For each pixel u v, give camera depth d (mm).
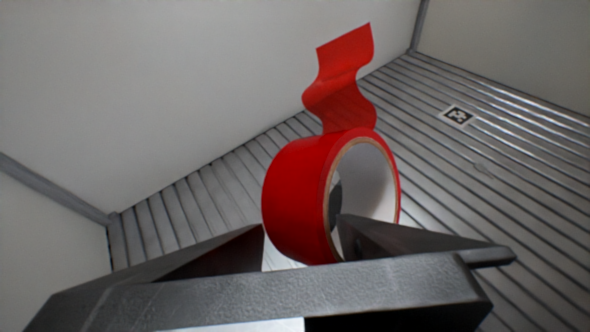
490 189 548
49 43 379
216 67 551
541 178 540
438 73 827
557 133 609
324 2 605
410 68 866
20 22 350
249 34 548
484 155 599
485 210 512
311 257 117
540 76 663
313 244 110
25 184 461
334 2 621
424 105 738
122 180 589
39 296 361
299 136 743
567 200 502
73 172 515
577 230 464
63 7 365
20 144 435
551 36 605
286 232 123
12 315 314
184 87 538
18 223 399
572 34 574
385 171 157
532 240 464
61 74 409
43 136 447
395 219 158
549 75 647
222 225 577
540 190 523
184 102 558
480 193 537
